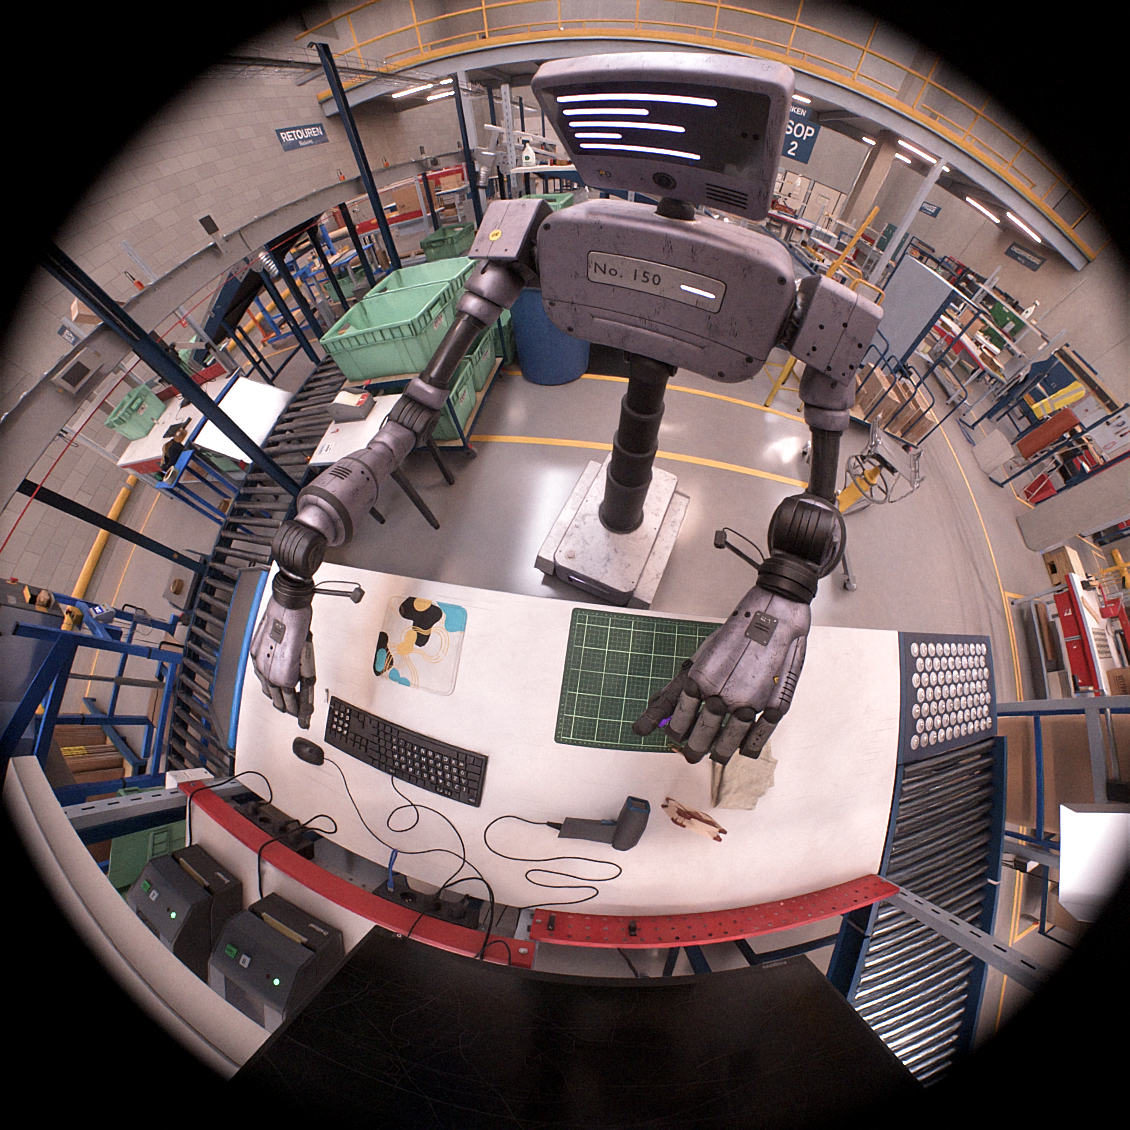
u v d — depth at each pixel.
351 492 0.520
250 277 1.211
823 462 0.611
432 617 0.742
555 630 0.740
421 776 0.598
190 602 1.188
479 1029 0.105
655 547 1.605
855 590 1.596
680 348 0.587
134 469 1.284
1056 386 2.410
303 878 0.333
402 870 0.512
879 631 0.726
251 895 0.285
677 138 0.193
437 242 2.272
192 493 1.115
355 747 0.606
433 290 1.183
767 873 0.511
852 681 0.681
